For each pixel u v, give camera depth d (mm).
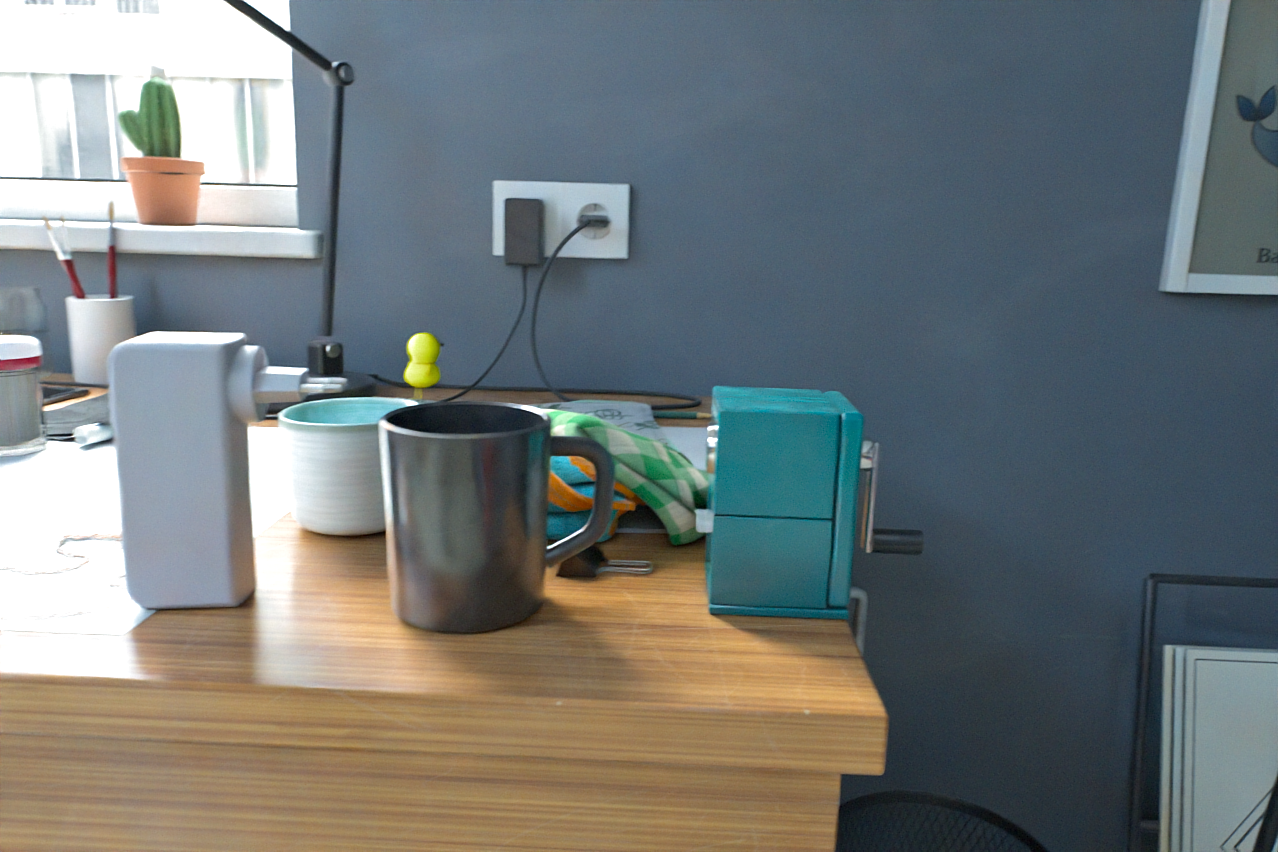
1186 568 1101
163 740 390
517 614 443
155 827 421
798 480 447
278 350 1090
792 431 442
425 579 428
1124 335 1047
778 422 441
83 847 424
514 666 405
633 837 412
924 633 1131
